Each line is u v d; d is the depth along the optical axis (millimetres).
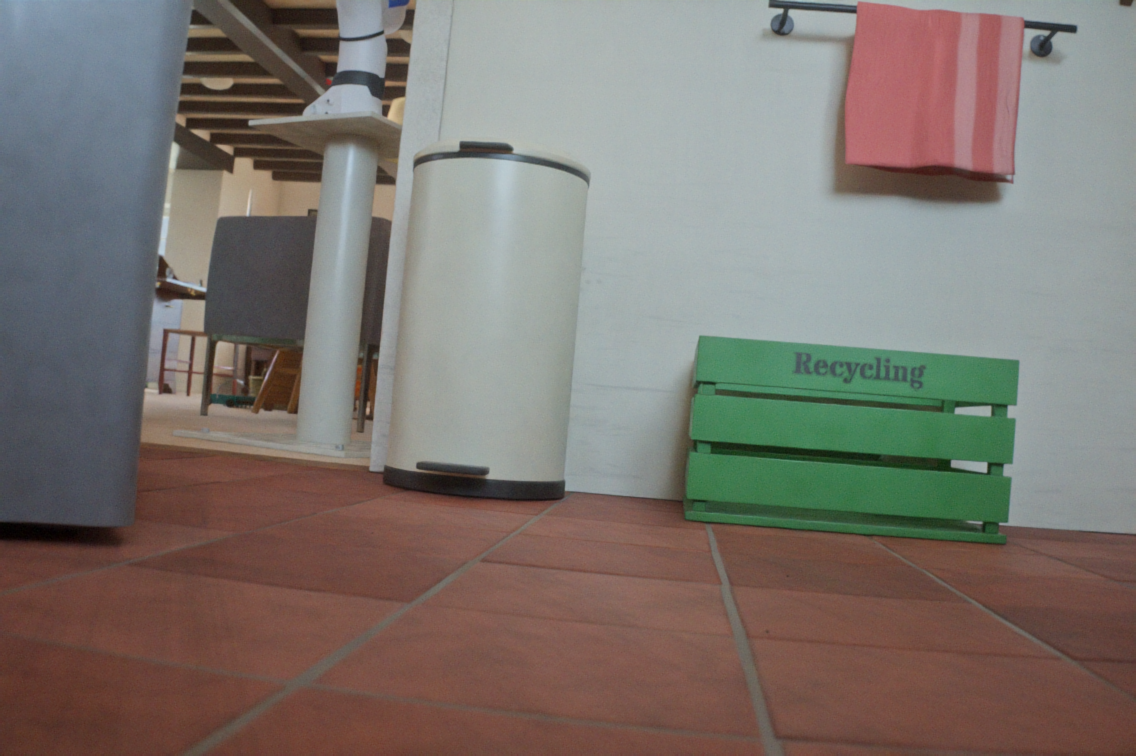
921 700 484
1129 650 624
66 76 704
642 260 1683
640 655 551
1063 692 508
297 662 474
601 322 1684
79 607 528
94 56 713
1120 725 445
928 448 1293
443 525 1066
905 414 1300
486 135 1726
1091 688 518
